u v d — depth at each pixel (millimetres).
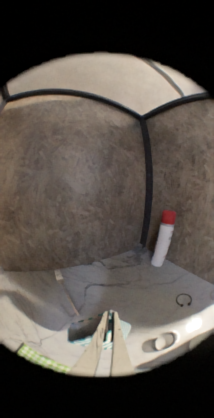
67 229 325
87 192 331
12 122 117
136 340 62
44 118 181
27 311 107
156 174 408
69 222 324
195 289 144
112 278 306
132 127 350
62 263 339
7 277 192
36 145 210
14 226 233
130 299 205
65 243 331
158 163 380
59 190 287
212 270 135
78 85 223
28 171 224
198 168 200
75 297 213
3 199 198
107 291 245
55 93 129
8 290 141
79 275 316
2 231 209
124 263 393
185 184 275
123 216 426
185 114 120
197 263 216
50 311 141
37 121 174
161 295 190
